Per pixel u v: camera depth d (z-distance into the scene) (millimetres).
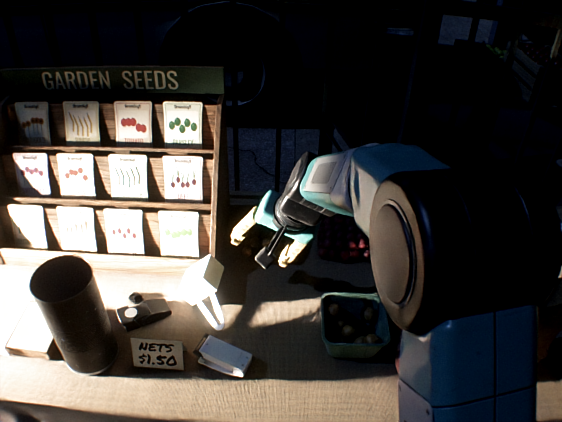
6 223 965
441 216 251
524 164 2513
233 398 771
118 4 2485
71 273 760
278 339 869
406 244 266
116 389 770
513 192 266
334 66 2768
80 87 961
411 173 281
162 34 2616
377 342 810
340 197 433
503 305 268
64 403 741
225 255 1035
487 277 253
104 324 758
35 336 810
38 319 840
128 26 2582
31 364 793
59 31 2597
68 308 675
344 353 818
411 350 298
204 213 966
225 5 2773
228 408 756
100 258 956
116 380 784
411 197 263
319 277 994
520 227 255
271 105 2899
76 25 2573
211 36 2628
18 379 767
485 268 251
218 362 790
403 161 367
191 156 947
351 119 2213
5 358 798
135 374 796
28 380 768
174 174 958
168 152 959
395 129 2158
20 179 964
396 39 2592
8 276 954
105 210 946
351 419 747
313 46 2666
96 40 1194
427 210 253
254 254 1018
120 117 958
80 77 947
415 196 261
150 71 939
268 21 2662
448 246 247
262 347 854
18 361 796
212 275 898
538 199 264
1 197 953
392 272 288
